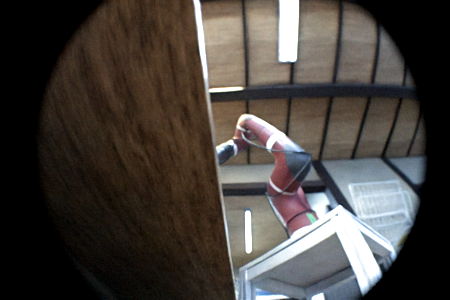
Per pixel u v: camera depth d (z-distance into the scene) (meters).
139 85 0.274
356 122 1.995
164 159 0.347
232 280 0.623
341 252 0.499
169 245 0.512
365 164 2.123
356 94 1.706
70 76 0.266
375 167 2.047
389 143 2.107
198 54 0.249
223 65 1.761
